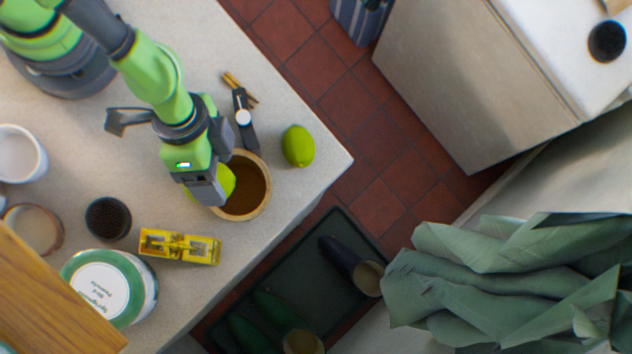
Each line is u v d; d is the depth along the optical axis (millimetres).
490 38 1239
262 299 1899
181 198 1031
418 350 1220
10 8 750
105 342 619
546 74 1176
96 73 940
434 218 2006
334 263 1907
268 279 1962
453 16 1290
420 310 893
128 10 974
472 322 638
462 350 916
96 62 938
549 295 543
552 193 1382
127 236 1029
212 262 1035
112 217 1009
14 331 605
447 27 1345
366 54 1894
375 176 1958
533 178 1669
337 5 1765
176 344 1728
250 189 1042
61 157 996
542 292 523
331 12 1849
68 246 1019
